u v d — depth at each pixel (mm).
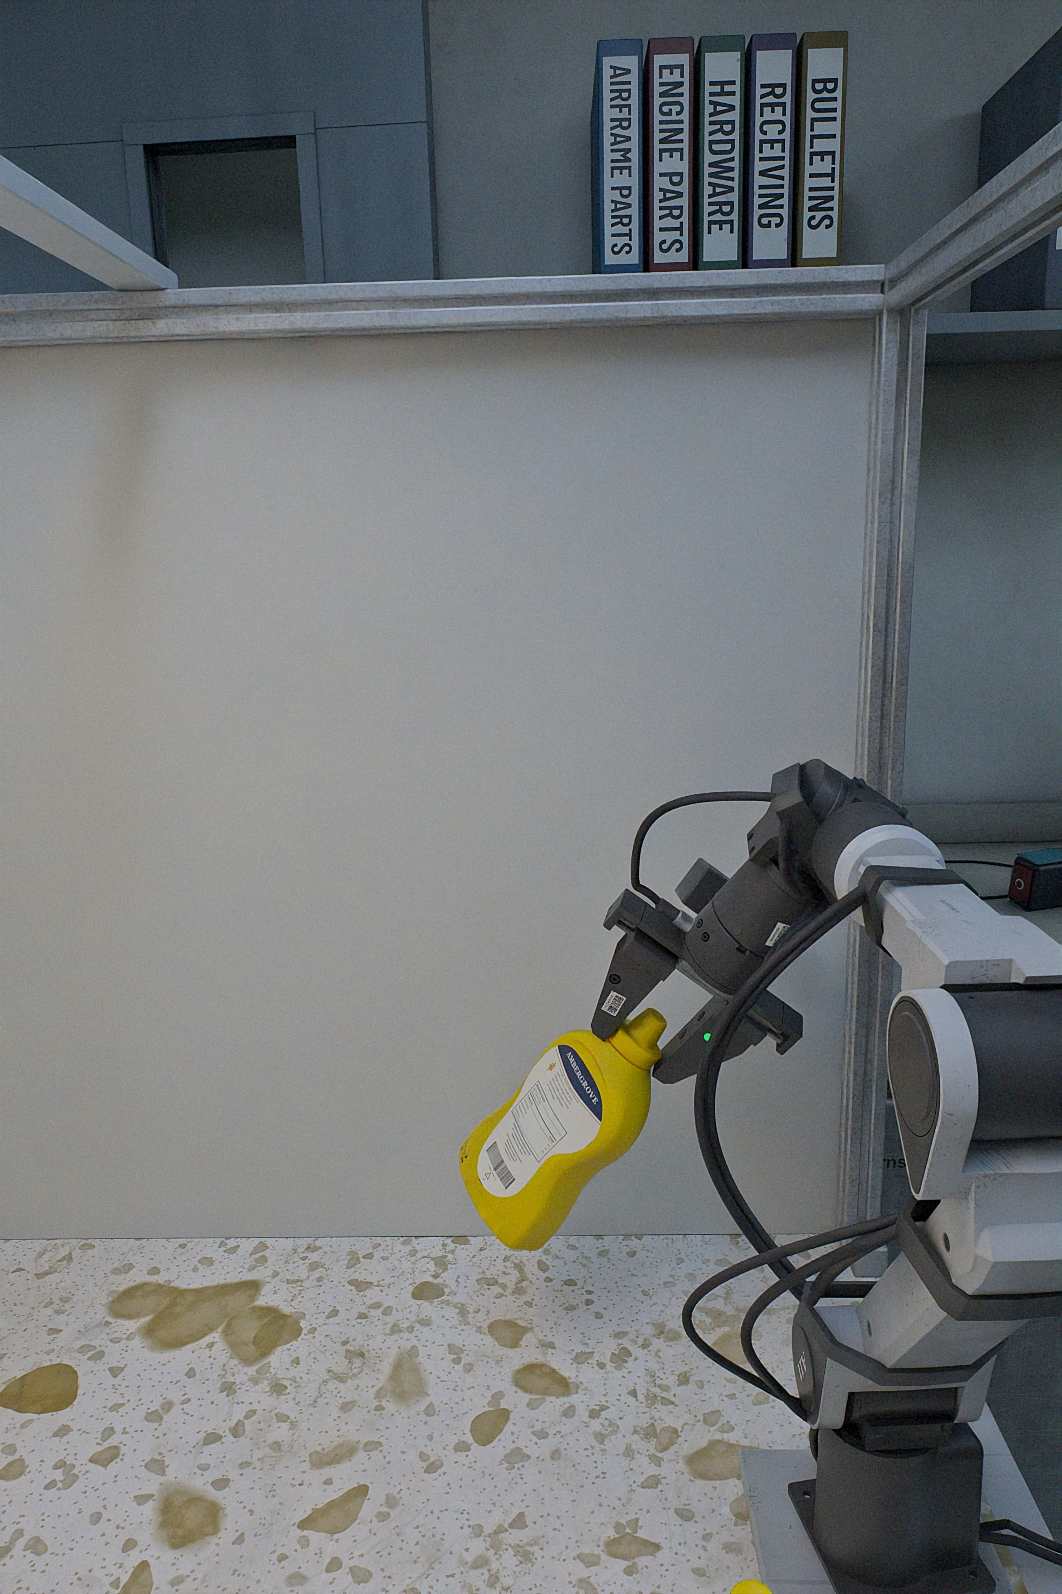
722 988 721
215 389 827
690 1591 650
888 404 789
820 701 869
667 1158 963
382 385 823
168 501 847
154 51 1319
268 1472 741
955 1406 616
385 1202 980
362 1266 949
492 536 846
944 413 1550
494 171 1492
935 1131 430
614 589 853
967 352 1427
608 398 821
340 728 884
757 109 1236
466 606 859
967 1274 453
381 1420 783
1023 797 1672
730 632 858
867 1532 629
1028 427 1552
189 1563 677
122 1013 945
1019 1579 652
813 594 850
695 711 873
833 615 853
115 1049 953
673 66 1229
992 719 1646
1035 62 1286
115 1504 720
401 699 877
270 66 1312
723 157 1248
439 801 895
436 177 1495
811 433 823
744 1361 829
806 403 819
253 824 904
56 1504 721
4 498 849
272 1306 902
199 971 934
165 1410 797
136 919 925
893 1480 618
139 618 868
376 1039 944
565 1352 843
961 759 1661
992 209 598
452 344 816
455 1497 718
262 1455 755
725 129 1242
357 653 869
